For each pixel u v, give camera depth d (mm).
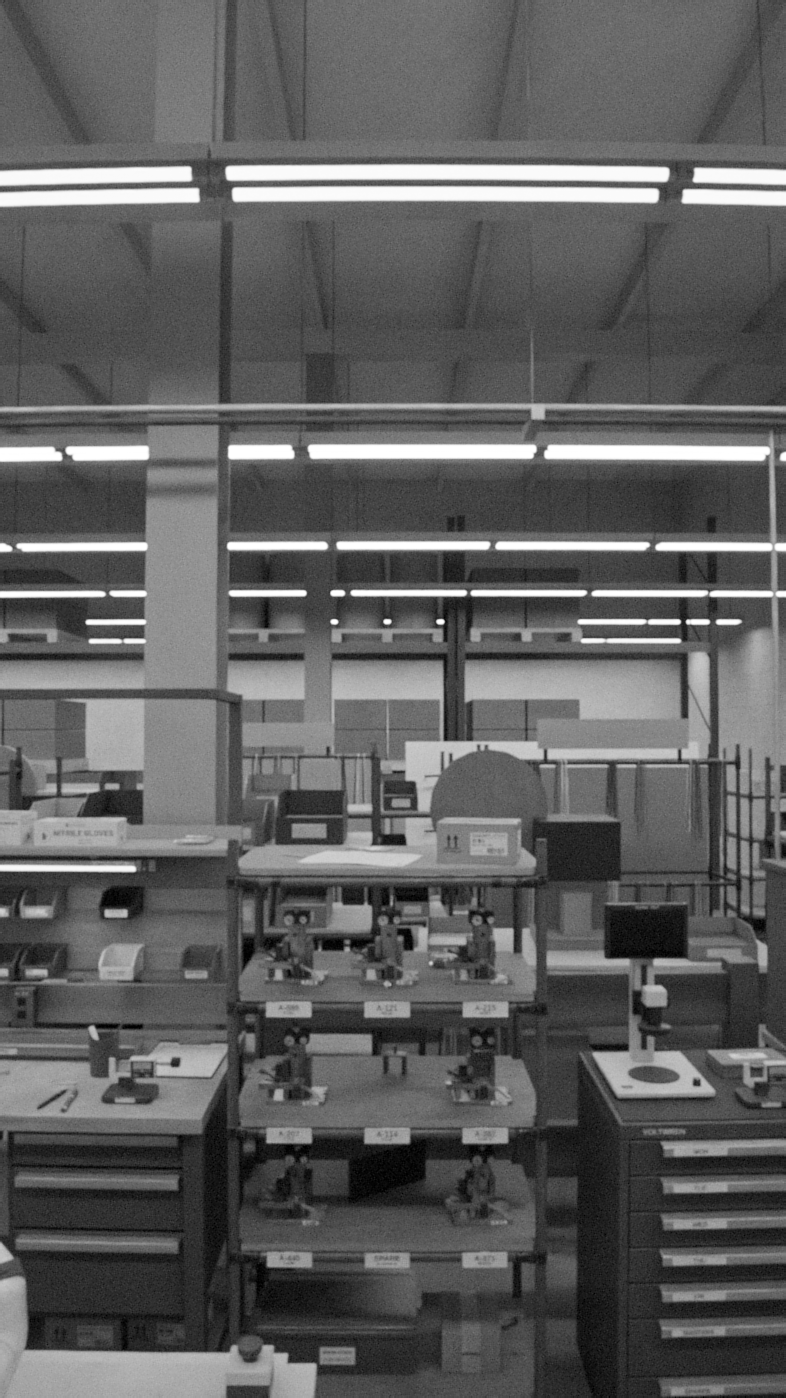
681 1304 2302
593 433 4823
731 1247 2307
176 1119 2299
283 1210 2431
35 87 5724
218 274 3380
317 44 5664
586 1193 2710
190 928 2962
